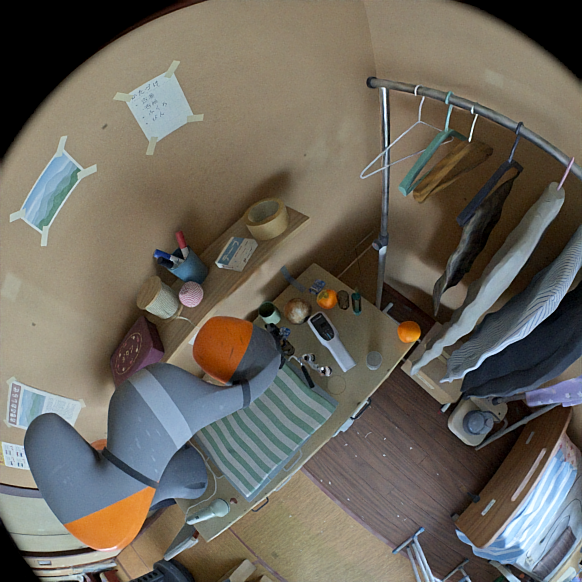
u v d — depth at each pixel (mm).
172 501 902
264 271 781
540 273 379
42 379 276
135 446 206
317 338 804
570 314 275
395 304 1641
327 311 829
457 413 1224
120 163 223
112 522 133
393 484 1269
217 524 644
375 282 1485
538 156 273
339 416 711
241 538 1276
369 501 1258
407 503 1206
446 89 302
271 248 492
